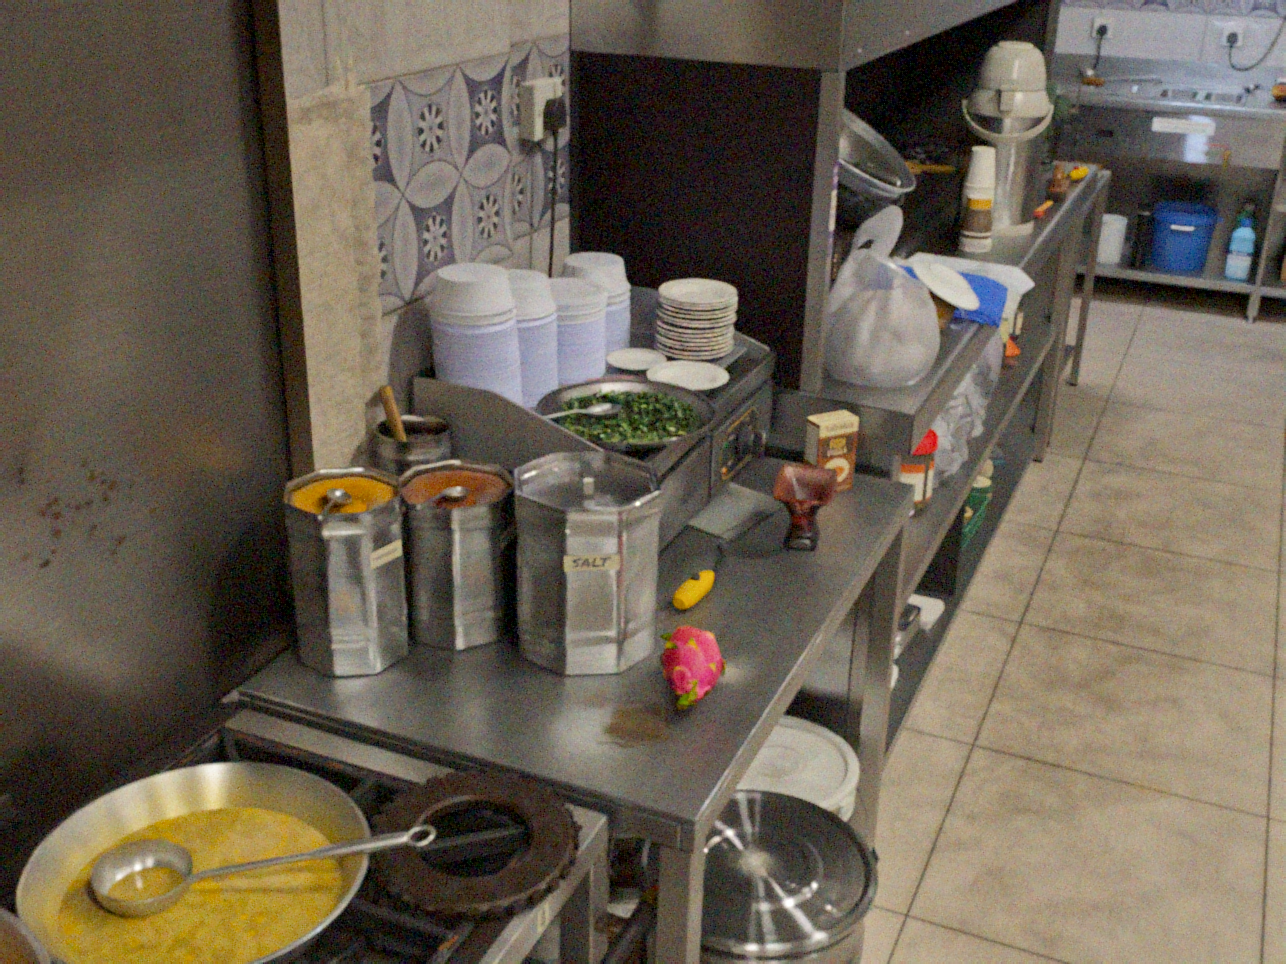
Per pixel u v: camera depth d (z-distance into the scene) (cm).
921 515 304.7
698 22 218.6
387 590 170.0
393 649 173.7
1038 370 449.4
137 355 149.7
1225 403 510.0
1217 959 247.9
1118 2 629.7
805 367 232.2
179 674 165.5
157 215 148.8
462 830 186.5
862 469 235.2
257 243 164.6
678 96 224.3
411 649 178.1
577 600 168.7
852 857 190.1
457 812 150.7
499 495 176.4
